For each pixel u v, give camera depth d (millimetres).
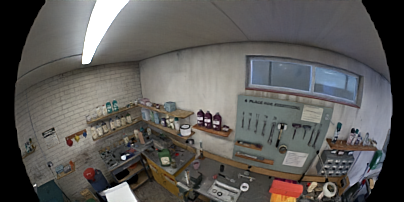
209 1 381
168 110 1792
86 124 1415
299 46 809
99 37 412
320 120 818
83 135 1329
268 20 504
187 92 1715
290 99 1011
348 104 576
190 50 1497
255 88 1255
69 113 1094
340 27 197
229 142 1555
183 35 912
